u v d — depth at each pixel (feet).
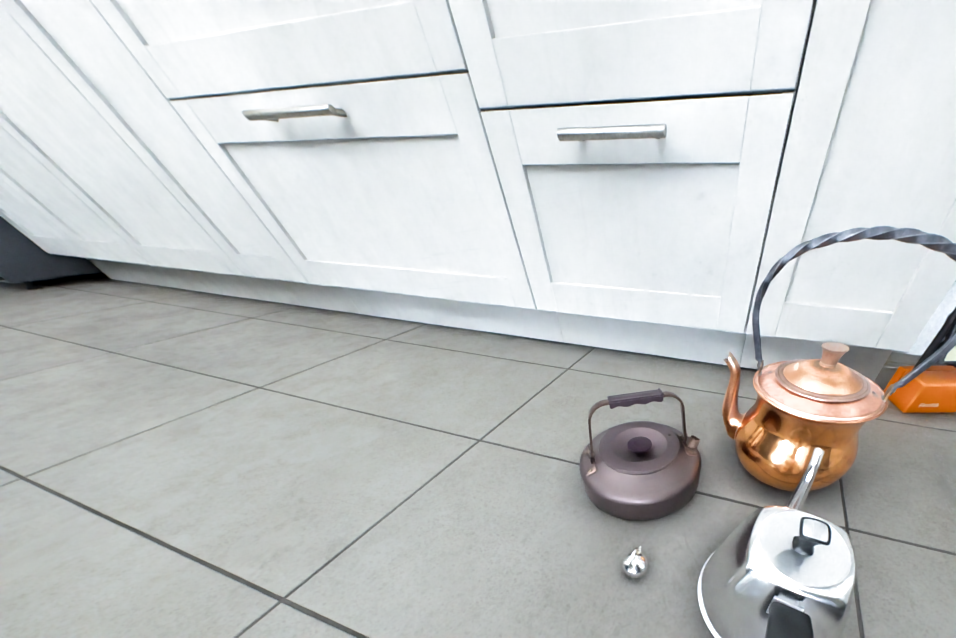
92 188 2.753
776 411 1.102
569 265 1.914
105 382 2.077
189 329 2.818
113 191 2.697
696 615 0.971
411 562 1.103
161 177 2.387
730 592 0.771
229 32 1.578
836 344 1.047
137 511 1.270
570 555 1.126
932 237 0.771
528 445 1.594
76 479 1.404
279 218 2.348
